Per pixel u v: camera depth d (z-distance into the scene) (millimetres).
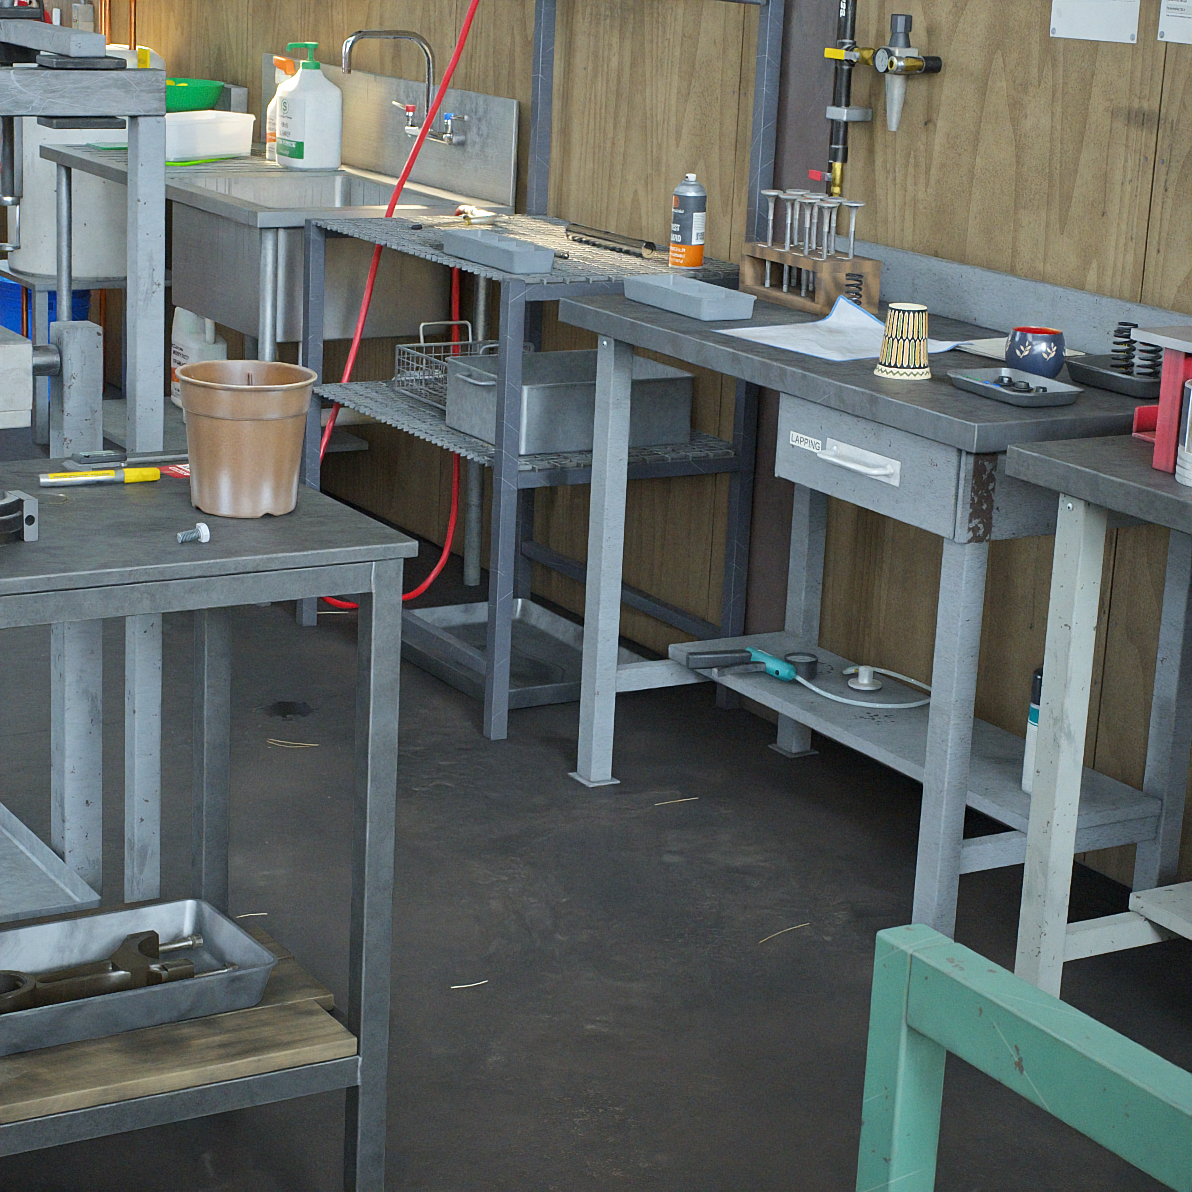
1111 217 4485
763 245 4941
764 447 5375
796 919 4405
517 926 4318
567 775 5060
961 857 4150
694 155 5553
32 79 3428
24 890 3955
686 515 5704
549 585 6241
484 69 6287
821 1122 3681
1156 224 4393
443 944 4230
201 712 3495
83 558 2874
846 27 4969
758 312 4782
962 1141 3645
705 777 5087
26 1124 2961
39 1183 3405
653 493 5810
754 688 4846
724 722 5429
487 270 5135
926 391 4094
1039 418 3923
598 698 4972
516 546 6215
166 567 2870
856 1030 3985
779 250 4885
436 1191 3435
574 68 5935
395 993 4036
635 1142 3596
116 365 8519
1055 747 3773
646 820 4837
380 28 6727
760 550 5421
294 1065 3123
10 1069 3032
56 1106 2977
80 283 7628
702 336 4496
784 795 5008
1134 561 4512
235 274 6096
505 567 5160
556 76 6005
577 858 4632
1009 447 3722
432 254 5324
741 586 5459
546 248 5148
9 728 5173
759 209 5257
